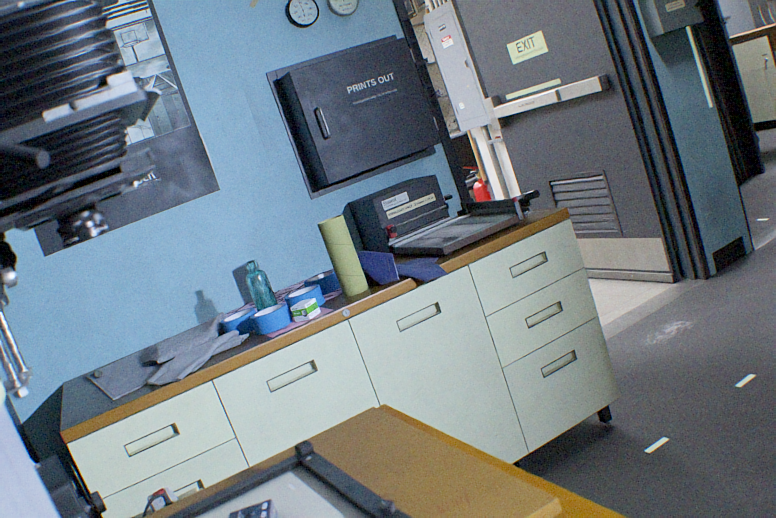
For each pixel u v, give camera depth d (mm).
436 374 2011
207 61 2383
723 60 4857
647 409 2342
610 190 3604
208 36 2381
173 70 2337
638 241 3558
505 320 2096
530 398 2140
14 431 453
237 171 2436
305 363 1859
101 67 630
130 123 765
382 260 2045
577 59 3443
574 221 3965
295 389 1851
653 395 2421
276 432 1833
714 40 4828
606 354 2252
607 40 3227
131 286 2307
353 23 2587
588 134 3589
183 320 2377
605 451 2185
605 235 3766
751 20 6844
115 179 645
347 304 1913
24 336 2174
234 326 1979
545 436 2167
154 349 2062
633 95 3285
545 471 2203
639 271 3636
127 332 2305
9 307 2153
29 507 394
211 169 2394
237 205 2440
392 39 2643
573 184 3868
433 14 4405
